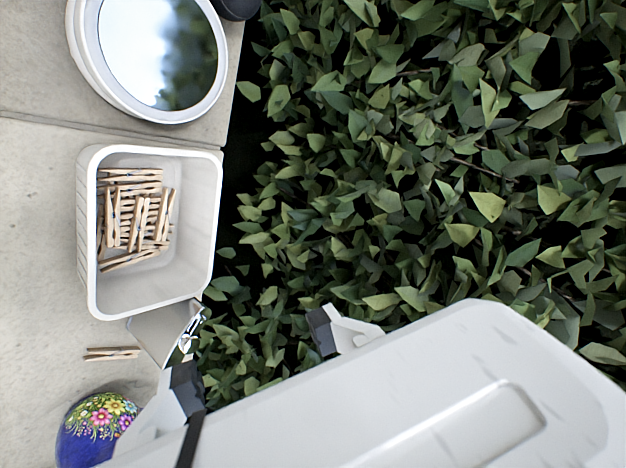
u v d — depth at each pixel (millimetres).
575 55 497
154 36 330
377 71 596
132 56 321
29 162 331
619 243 466
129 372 497
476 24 554
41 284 372
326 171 606
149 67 335
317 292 690
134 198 405
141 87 335
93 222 316
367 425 94
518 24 540
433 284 508
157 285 432
